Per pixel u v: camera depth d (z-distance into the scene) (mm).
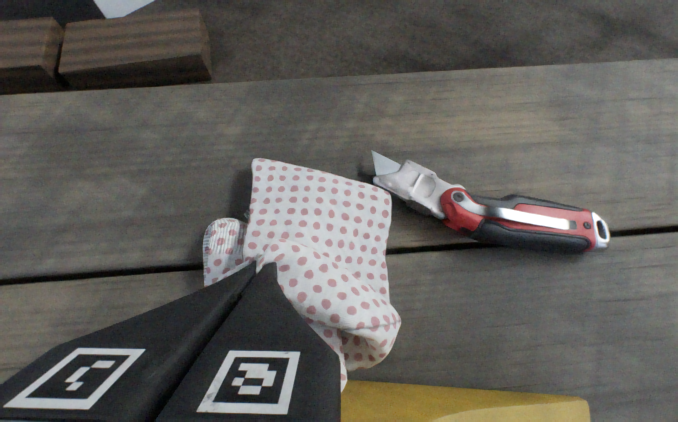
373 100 257
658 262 210
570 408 159
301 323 92
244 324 91
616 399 180
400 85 263
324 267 161
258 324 91
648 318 197
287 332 86
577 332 193
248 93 258
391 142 242
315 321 159
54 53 940
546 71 271
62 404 63
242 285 124
